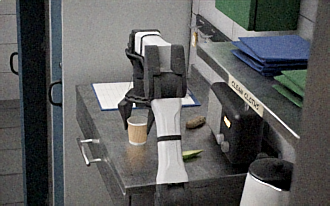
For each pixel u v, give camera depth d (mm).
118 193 1722
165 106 1540
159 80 1543
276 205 1434
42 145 2944
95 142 1977
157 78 1545
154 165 1756
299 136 177
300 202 179
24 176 2788
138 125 1829
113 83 2268
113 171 1771
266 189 1432
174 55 1560
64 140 2392
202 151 1845
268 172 1452
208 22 2180
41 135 2915
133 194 1664
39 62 2783
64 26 2229
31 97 2740
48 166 3063
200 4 2264
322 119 165
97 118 2010
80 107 2185
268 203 1438
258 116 1711
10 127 4183
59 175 2580
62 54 2276
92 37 2273
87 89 2219
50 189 3113
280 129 1125
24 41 2592
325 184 166
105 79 2348
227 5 1694
